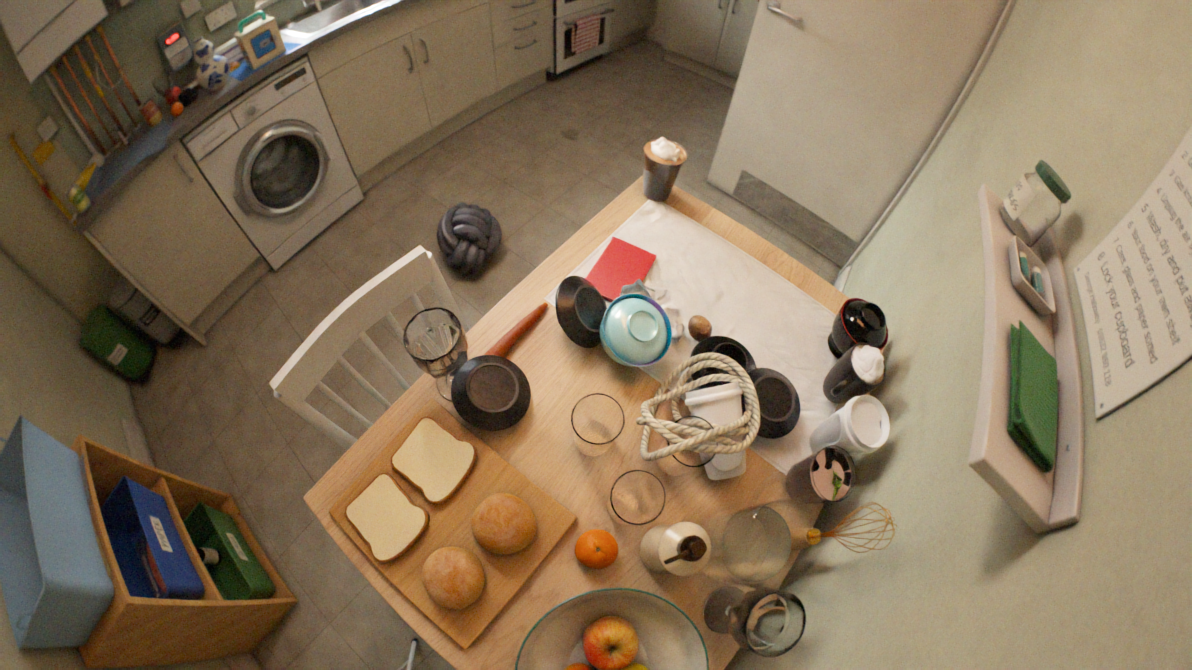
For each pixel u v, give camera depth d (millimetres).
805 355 710
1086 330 187
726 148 1796
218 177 1193
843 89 1201
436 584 459
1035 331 238
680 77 2654
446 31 1648
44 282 858
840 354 698
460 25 1681
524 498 572
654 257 799
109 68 740
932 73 893
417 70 1685
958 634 180
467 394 594
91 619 314
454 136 2203
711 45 2416
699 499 587
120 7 613
